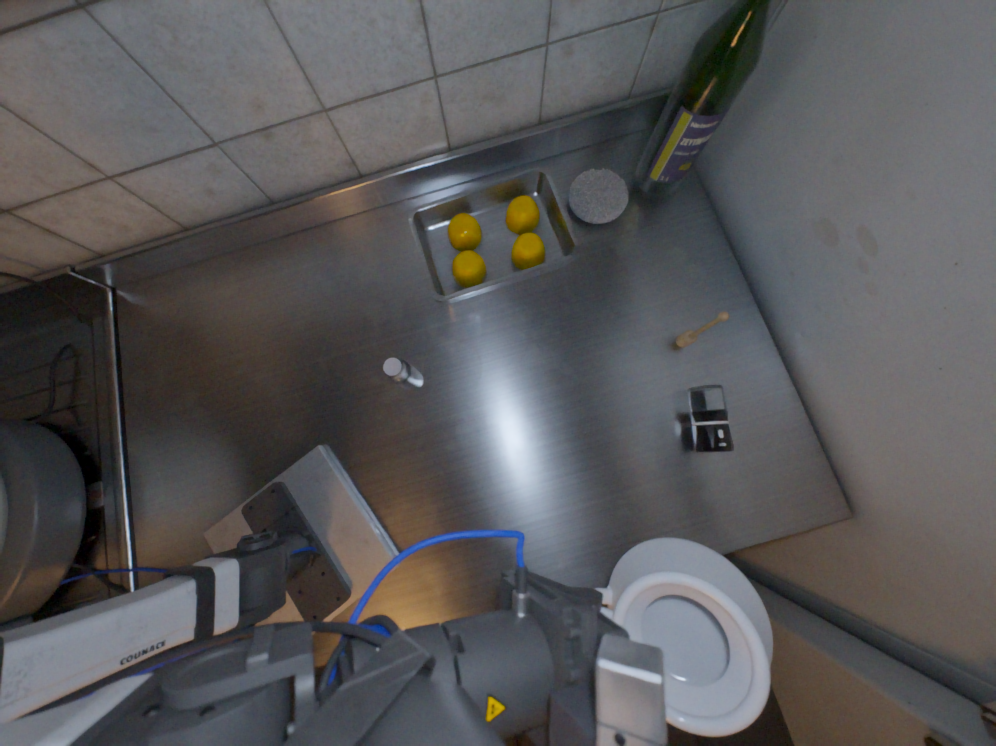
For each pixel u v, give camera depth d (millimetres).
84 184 452
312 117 453
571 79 500
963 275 311
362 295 585
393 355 562
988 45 260
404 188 586
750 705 215
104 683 197
